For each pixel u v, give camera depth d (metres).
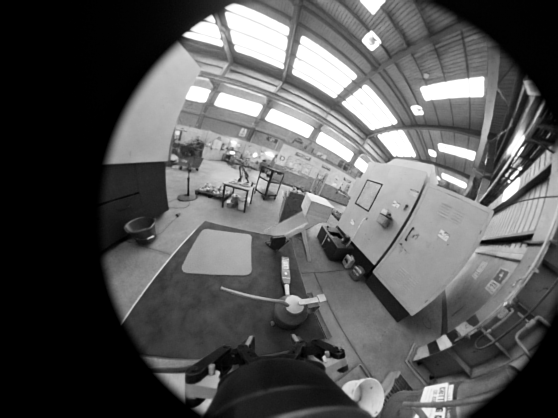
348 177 8.768
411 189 1.370
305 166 9.793
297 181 7.047
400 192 1.527
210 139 2.777
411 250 1.217
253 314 0.156
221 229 0.316
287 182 6.739
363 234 1.997
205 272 0.147
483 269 0.826
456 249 0.724
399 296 1.127
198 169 1.892
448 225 0.864
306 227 1.393
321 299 0.206
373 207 1.936
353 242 2.157
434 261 0.917
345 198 9.709
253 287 0.226
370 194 2.648
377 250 1.672
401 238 1.385
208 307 0.090
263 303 0.201
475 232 0.561
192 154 0.672
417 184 1.292
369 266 1.762
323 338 0.178
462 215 0.722
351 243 2.262
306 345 0.070
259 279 0.263
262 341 0.108
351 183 9.204
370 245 1.811
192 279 0.103
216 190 1.581
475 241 0.545
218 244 0.252
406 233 1.337
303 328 0.188
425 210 1.156
